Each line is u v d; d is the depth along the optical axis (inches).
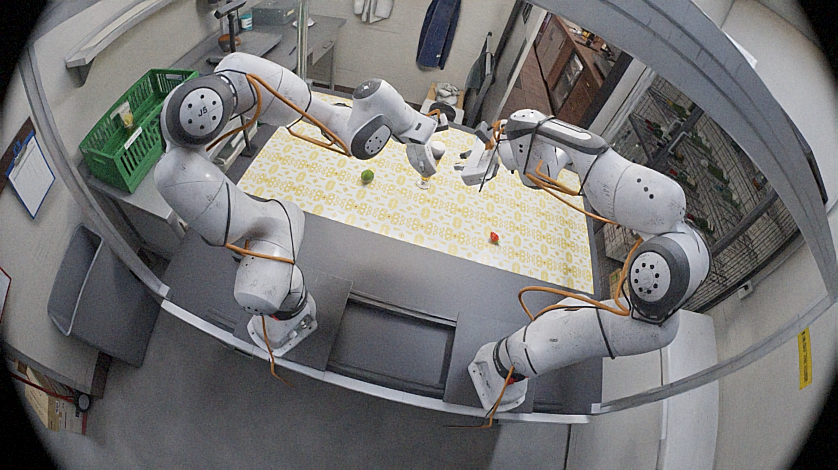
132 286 45.21
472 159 32.92
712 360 43.84
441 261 44.53
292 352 31.99
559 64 140.50
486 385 33.69
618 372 55.27
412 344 37.20
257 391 55.31
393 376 33.42
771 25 25.30
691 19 2.65
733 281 49.19
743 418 29.58
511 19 77.51
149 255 58.89
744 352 15.95
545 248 50.00
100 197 39.87
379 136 26.79
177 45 48.87
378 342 36.43
